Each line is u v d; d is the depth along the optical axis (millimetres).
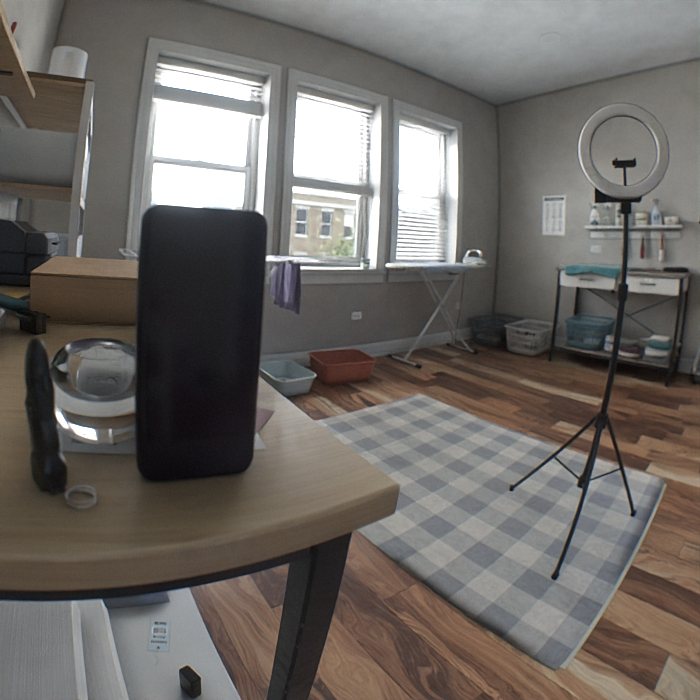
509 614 613
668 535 642
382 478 236
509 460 1477
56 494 187
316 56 3206
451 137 4007
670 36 1947
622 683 257
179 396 228
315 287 3138
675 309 2247
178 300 231
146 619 512
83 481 208
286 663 219
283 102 3059
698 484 806
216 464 234
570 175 3407
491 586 745
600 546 749
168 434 224
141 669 385
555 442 1560
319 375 2716
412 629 648
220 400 237
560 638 464
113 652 374
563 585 649
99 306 614
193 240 235
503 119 4229
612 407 1806
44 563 133
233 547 175
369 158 3591
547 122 3669
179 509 196
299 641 215
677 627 311
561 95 3490
